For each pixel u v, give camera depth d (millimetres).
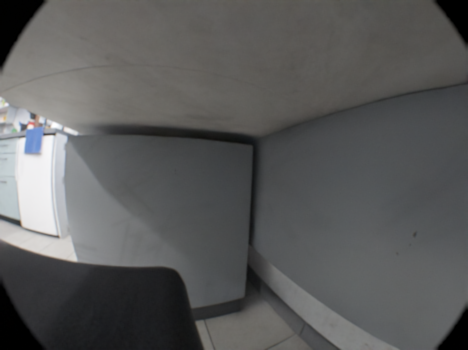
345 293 169
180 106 246
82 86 113
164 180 354
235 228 440
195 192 389
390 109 129
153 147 338
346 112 201
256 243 467
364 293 138
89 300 58
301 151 308
